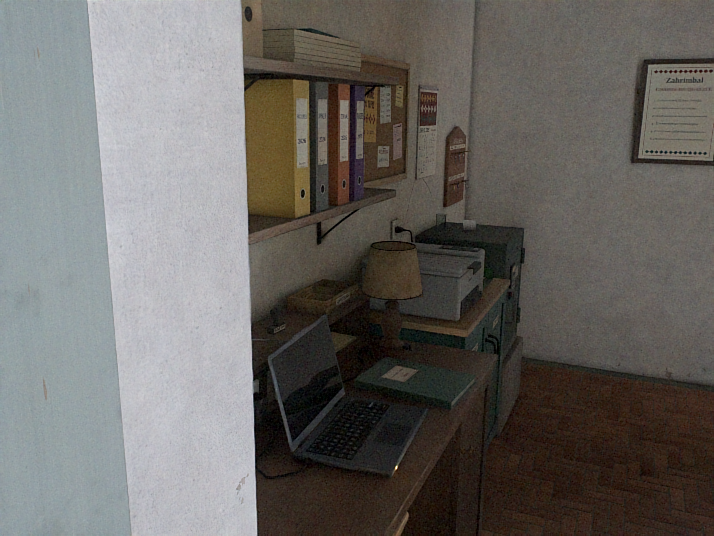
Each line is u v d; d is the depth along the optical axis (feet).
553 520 8.140
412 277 6.455
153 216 1.613
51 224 1.136
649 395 11.770
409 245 6.740
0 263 1.053
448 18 10.949
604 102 11.886
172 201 1.673
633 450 9.842
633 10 11.389
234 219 1.939
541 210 12.755
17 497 1.131
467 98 12.616
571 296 12.876
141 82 1.527
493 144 12.852
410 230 10.278
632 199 12.047
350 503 4.215
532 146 12.563
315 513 4.107
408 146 9.767
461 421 5.543
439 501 6.024
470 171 13.155
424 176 10.558
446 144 11.533
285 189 4.965
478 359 6.687
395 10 8.719
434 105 10.654
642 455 9.701
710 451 9.836
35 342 1.131
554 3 11.871
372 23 8.072
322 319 5.504
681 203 11.731
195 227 1.771
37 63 1.077
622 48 11.584
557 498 8.596
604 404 11.385
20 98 1.055
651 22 11.319
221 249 1.894
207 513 1.970
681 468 9.365
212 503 1.989
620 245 12.302
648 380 12.428
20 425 1.121
